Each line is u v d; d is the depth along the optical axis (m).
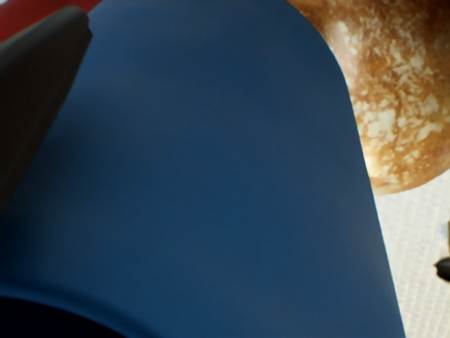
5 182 0.055
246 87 0.106
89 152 0.079
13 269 0.060
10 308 0.136
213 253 0.075
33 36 0.068
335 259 0.093
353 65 0.264
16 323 0.136
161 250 0.068
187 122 0.090
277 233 0.086
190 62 0.104
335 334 0.083
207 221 0.078
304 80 0.123
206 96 0.097
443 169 0.300
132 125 0.085
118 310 0.060
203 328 0.065
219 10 0.124
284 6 0.141
